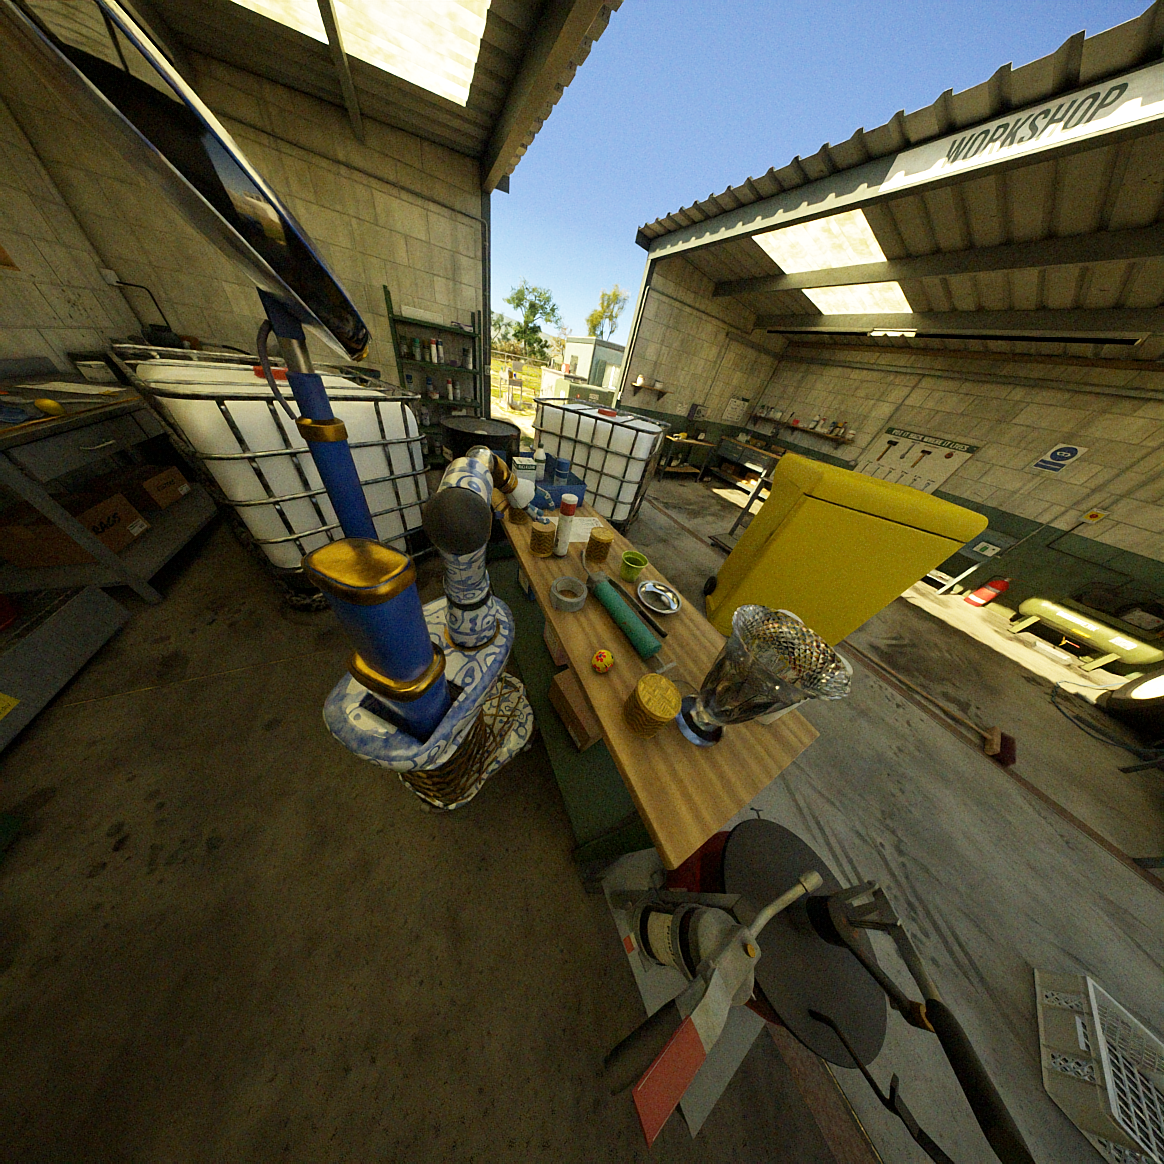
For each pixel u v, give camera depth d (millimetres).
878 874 1106
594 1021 737
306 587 1552
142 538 1598
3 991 611
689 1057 226
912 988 877
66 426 1139
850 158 1675
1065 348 2717
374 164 2182
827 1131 665
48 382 1427
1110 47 991
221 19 1451
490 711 1119
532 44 1359
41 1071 556
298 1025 655
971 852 1227
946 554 1344
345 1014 678
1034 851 1274
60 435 1126
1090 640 2647
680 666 690
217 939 724
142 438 1468
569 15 1085
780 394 5196
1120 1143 669
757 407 5601
